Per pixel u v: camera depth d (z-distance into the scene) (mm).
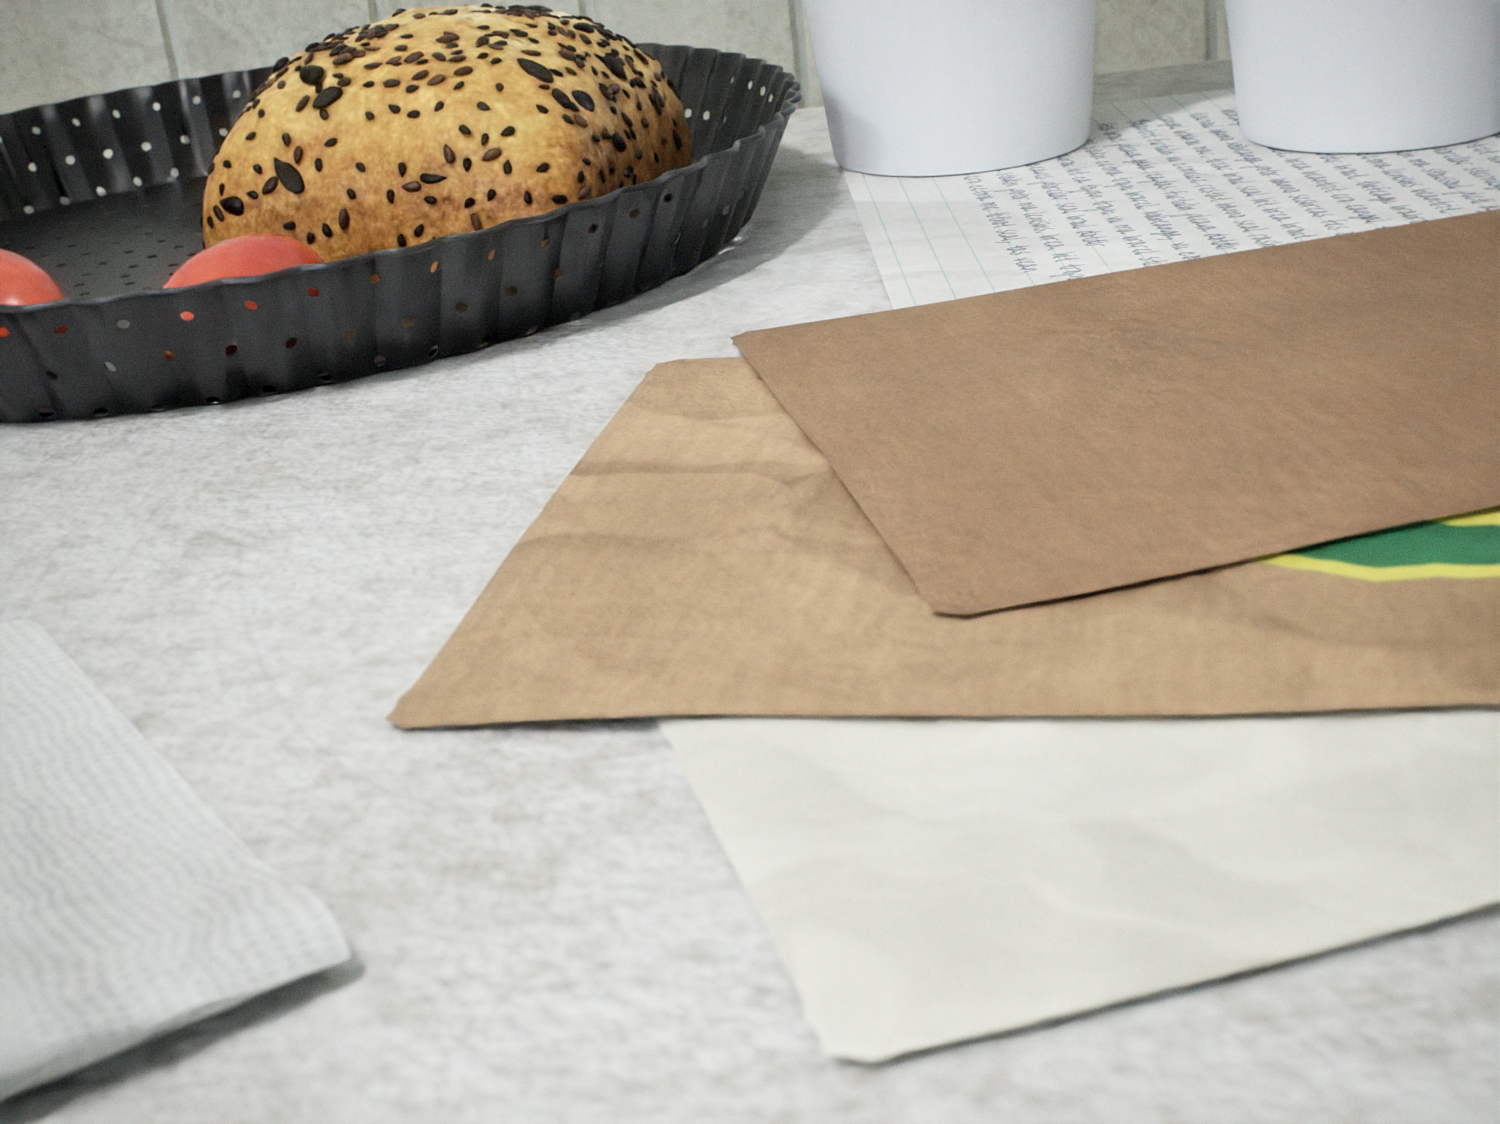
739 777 227
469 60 434
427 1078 186
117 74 645
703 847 218
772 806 220
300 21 641
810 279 417
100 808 237
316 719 257
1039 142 478
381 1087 186
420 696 255
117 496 342
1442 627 237
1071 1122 171
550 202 425
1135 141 490
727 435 328
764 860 211
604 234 397
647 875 214
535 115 427
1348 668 231
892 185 476
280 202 438
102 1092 190
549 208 425
